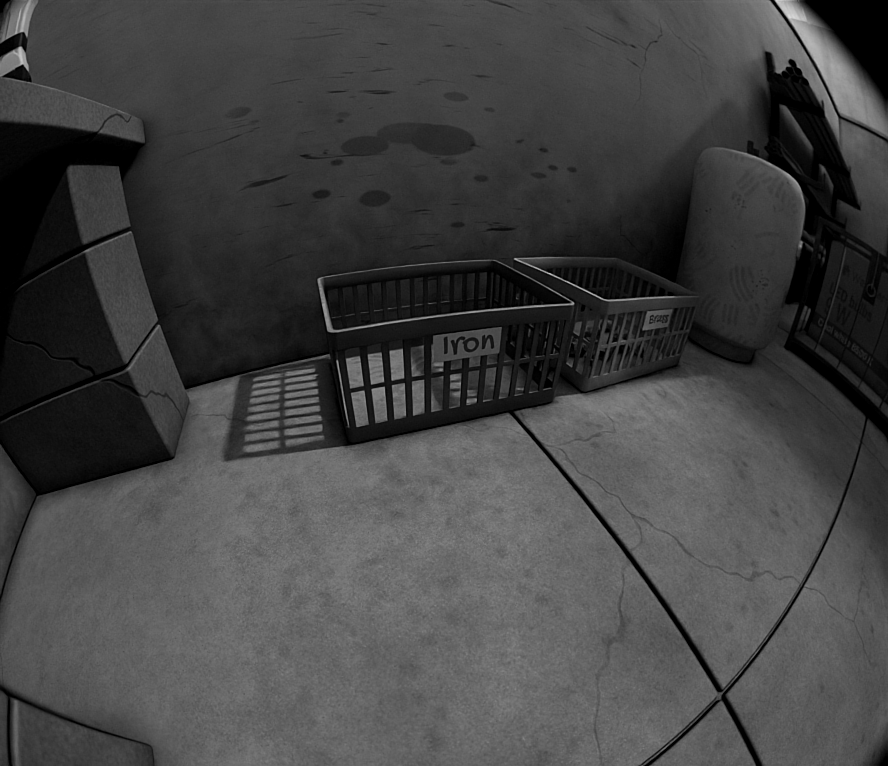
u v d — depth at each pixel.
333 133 0.533
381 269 0.694
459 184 0.668
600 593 0.358
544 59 0.486
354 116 0.520
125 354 0.441
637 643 0.300
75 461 0.494
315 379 0.751
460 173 0.652
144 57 0.285
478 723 0.265
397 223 0.692
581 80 0.529
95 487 0.519
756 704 0.185
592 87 0.543
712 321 0.756
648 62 0.478
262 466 0.554
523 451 0.553
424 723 0.269
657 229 0.868
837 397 0.632
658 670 0.269
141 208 0.490
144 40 0.256
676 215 0.848
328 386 0.726
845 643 0.158
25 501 0.449
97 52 0.219
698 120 0.611
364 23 0.383
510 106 0.565
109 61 0.251
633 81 0.528
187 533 0.451
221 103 0.422
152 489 0.517
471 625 0.349
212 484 0.526
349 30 0.388
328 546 0.438
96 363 0.421
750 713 0.180
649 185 0.759
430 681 0.304
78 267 0.330
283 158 0.537
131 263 0.470
